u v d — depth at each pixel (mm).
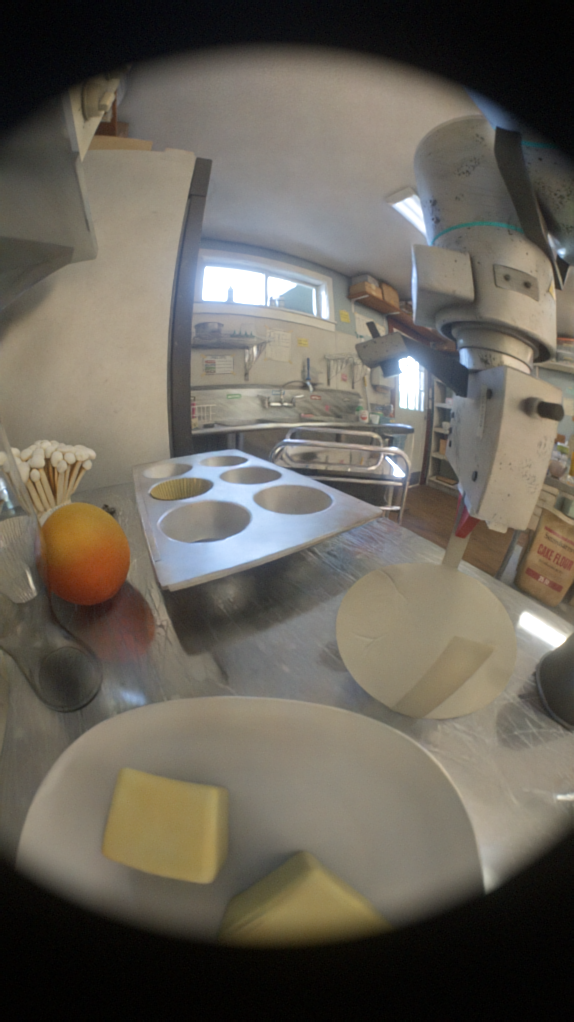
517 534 758
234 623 139
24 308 203
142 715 59
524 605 104
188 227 291
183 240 307
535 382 55
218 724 66
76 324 291
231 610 149
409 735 57
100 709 65
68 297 252
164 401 449
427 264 70
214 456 397
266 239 1136
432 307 102
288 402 1820
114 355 363
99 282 273
